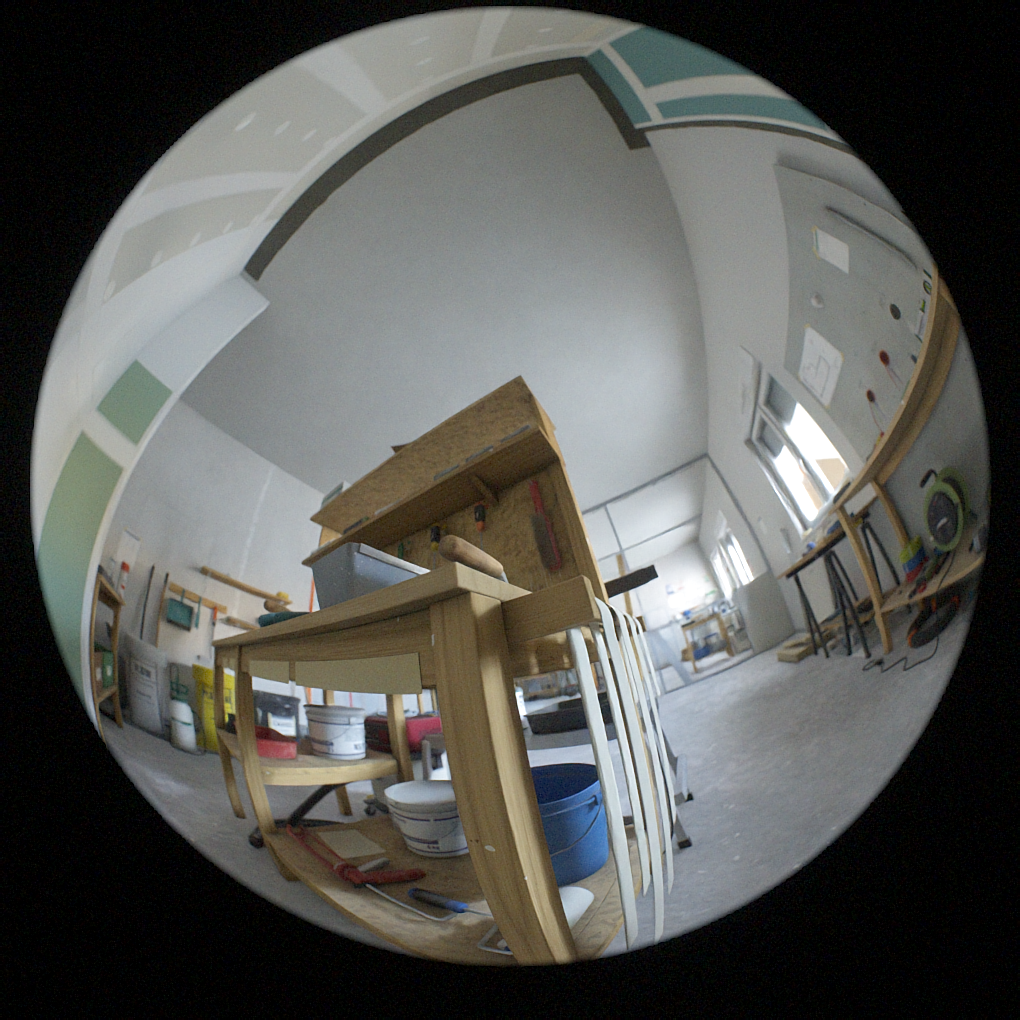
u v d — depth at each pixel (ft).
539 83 1.771
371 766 1.904
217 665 1.937
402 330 6.538
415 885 0.491
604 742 0.711
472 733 0.527
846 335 2.054
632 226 4.947
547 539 2.590
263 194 1.884
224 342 3.516
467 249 5.224
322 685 0.870
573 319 7.045
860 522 2.876
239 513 6.999
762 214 2.254
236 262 3.172
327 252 4.411
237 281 3.772
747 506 10.093
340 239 4.275
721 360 7.406
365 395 7.799
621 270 5.952
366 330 6.283
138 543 3.236
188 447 5.621
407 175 3.500
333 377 7.063
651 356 8.225
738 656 9.715
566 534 2.672
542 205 4.535
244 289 3.995
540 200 4.431
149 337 1.727
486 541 3.093
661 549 22.984
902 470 1.598
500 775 0.448
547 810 0.922
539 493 2.898
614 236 5.194
